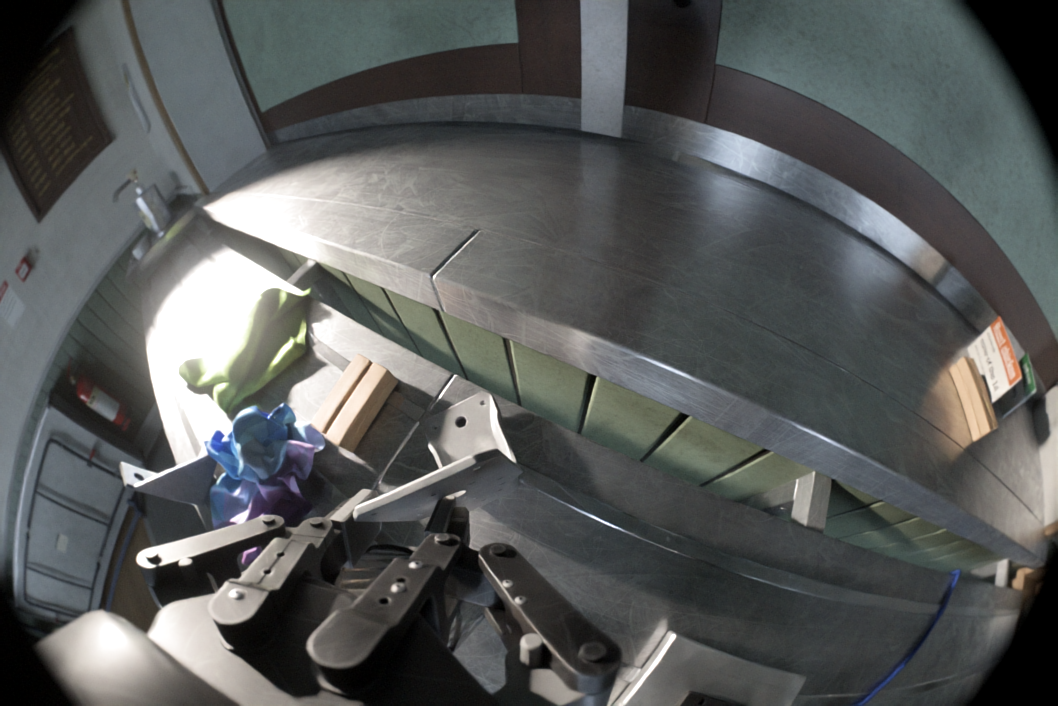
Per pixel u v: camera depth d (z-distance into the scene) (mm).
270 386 299
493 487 160
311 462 225
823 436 124
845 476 130
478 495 162
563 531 210
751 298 179
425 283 220
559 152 313
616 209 239
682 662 131
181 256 592
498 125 390
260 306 333
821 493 210
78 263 459
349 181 332
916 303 166
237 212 370
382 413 273
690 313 176
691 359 159
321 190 333
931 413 108
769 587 158
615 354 173
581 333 175
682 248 209
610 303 184
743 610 153
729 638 143
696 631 153
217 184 564
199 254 554
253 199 386
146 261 594
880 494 117
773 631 135
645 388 183
